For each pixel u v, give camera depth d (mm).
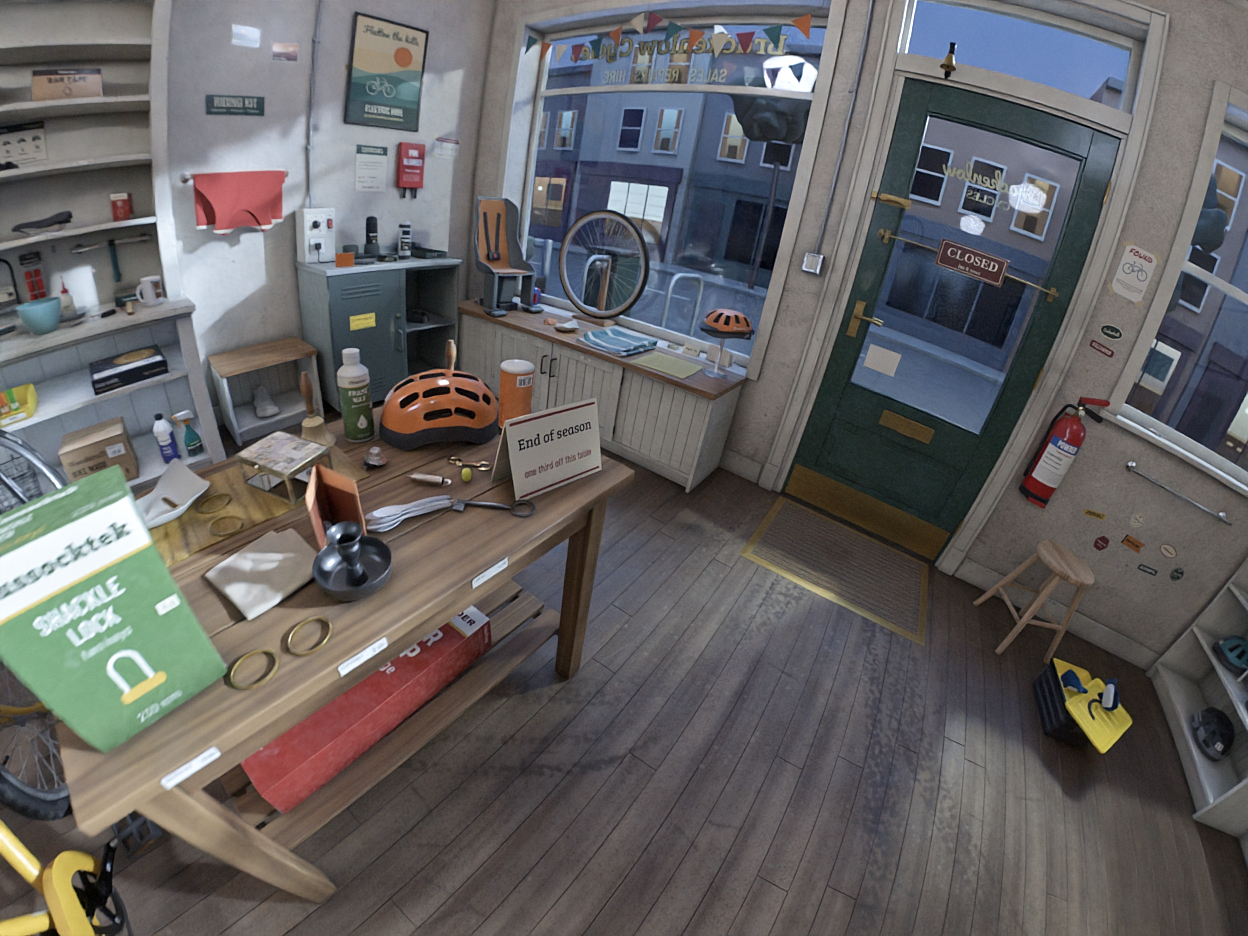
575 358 2317
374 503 709
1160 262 999
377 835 762
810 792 1005
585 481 876
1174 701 1099
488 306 2582
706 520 2061
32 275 964
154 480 1445
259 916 525
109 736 261
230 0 1089
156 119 1033
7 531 186
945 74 1167
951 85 1227
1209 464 1122
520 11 2081
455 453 887
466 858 770
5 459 1065
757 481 2433
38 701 495
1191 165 783
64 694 220
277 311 2111
